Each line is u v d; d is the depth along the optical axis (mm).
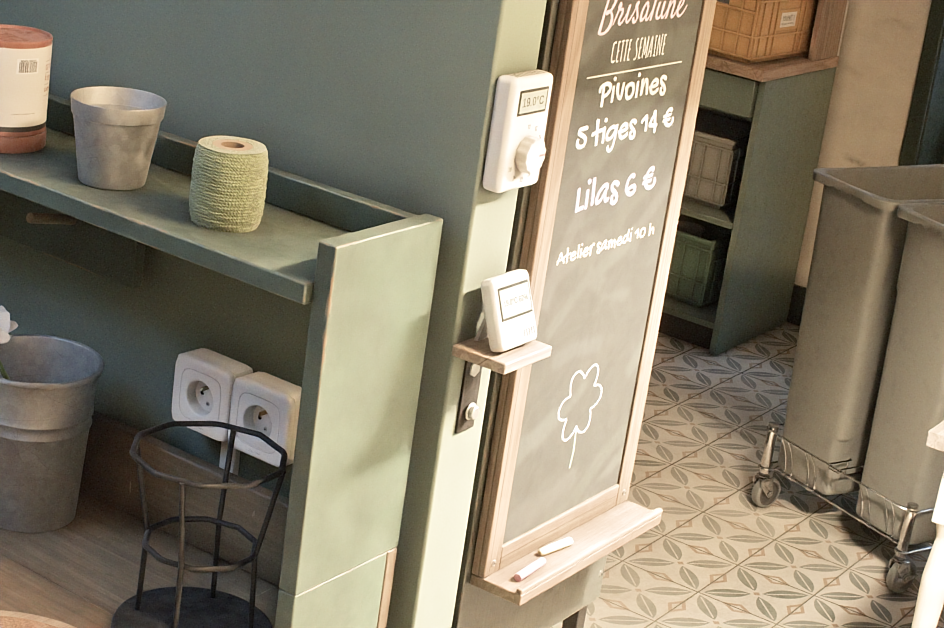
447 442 1937
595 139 1990
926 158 5848
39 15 2144
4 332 1931
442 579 2016
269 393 1994
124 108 1970
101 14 2086
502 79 1802
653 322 2233
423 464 1943
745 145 5753
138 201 1895
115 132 1887
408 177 1884
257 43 1963
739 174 5777
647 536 4432
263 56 1962
